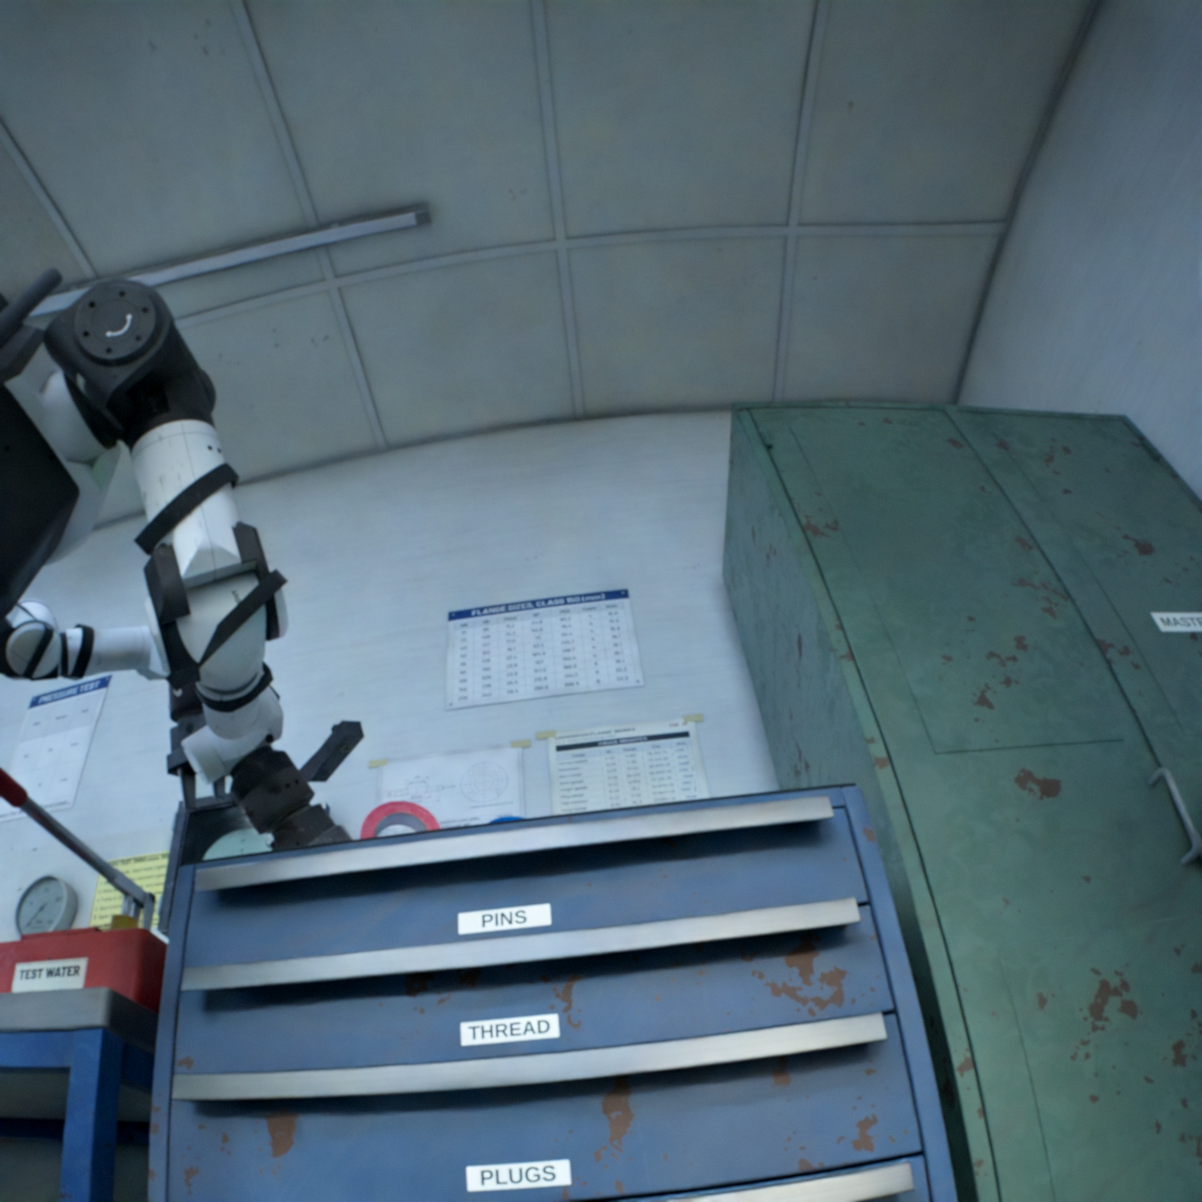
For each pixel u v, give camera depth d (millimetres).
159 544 591
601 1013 652
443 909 707
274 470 2073
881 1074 606
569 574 1737
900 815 849
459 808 1462
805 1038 593
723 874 701
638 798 1441
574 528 1816
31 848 1526
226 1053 658
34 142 1252
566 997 660
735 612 1587
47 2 1120
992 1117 688
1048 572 1020
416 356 1807
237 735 809
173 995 687
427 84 1230
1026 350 1564
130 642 951
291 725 1601
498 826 742
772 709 1378
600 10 1165
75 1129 614
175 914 728
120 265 1438
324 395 1870
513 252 1556
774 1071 617
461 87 1239
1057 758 868
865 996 638
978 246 1554
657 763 1473
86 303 510
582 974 669
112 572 1973
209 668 650
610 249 1573
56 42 1154
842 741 989
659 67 1236
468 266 1583
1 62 1171
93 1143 609
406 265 1553
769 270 1633
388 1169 603
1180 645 941
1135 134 1158
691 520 1800
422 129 1292
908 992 636
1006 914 783
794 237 1544
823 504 1107
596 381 1943
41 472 563
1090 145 1250
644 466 1922
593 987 663
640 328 1791
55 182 1301
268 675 731
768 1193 542
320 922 711
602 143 1345
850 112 1314
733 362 1899
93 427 579
